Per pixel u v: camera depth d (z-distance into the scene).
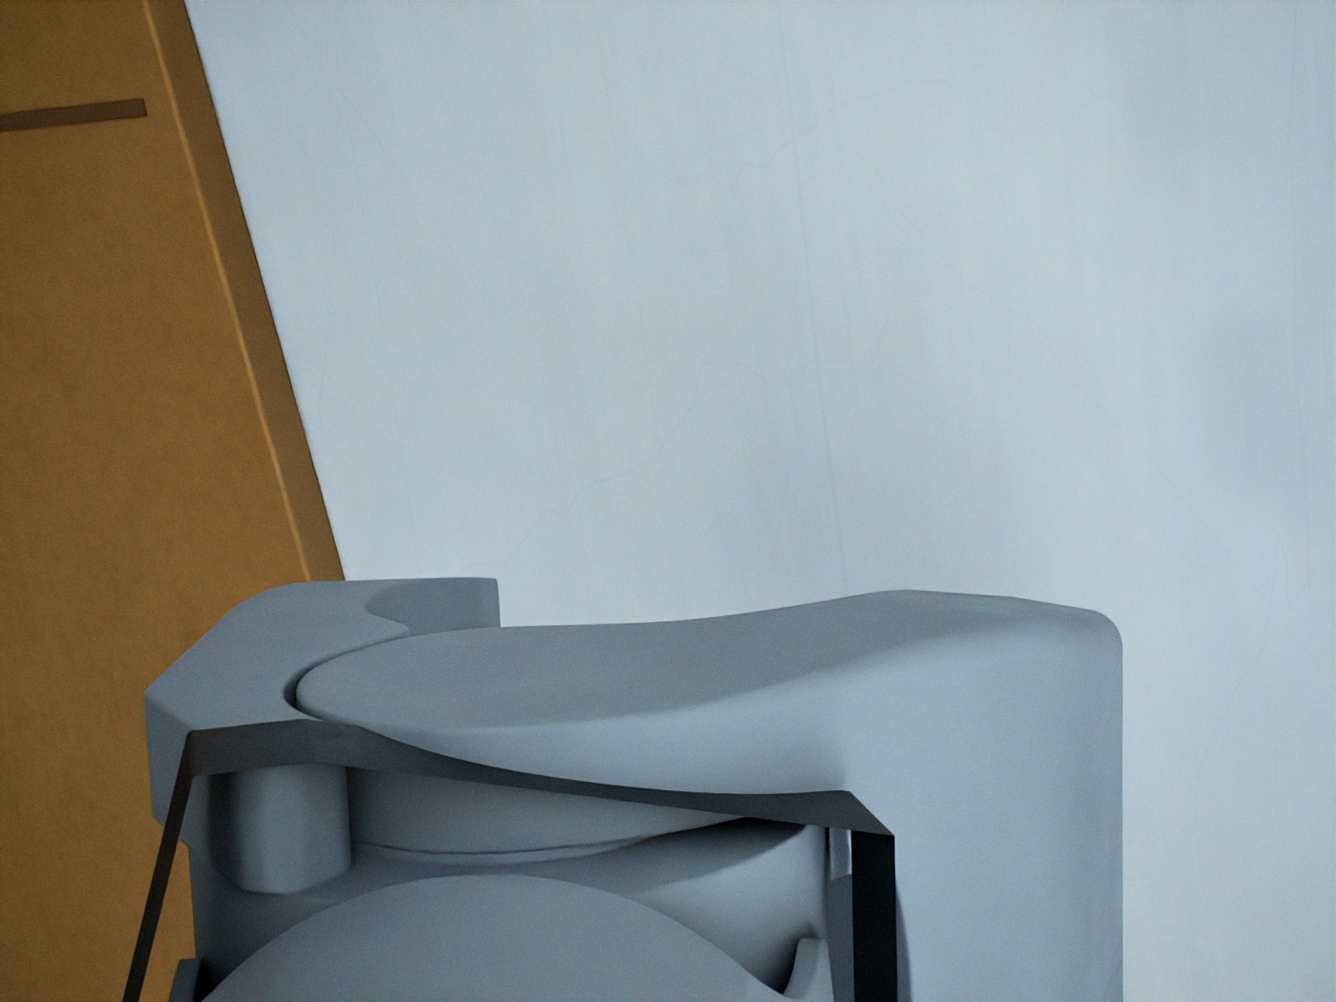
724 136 0.324
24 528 0.452
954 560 0.322
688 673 0.210
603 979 0.161
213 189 0.393
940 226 0.305
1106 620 0.273
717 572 0.353
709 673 0.210
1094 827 0.259
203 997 0.206
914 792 0.219
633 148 0.336
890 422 0.321
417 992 0.155
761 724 0.202
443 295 0.374
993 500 0.314
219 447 0.409
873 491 0.327
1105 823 0.266
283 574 0.410
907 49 0.299
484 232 0.363
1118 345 0.293
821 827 0.208
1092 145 0.286
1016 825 0.234
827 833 0.218
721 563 0.352
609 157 0.340
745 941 0.194
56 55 0.400
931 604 0.245
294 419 0.406
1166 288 0.286
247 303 0.398
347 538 0.411
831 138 0.312
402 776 0.195
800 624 0.230
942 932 0.225
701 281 0.336
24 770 0.480
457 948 0.163
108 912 0.479
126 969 0.482
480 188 0.360
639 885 0.188
